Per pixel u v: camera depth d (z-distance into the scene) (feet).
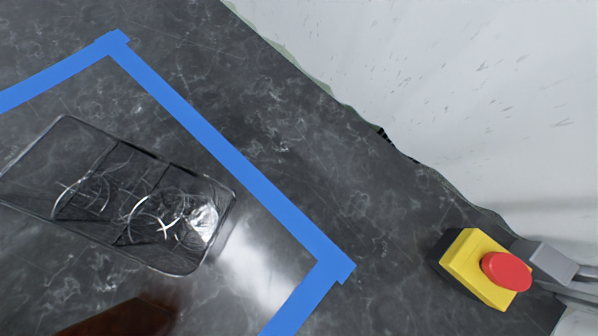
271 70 1.458
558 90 0.673
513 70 0.694
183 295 1.082
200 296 1.081
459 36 0.748
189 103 1.381
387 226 1.179
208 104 1.381
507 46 0.679
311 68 1.392
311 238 1.157
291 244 1.148
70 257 1.131
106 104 1.370
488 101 0.791
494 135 0.884
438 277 1.115
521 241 1.135
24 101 1.364
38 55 1.453
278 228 1.171
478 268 0.966
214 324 1.050
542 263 1.033
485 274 0.917
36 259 1.131
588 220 0.922
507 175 0.979
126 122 1.339
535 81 0.682
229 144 1.306
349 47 1.068
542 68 0.652
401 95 1.058
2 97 1.368
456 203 1.218
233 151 1.293
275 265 1.120
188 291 1.086
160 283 1.096
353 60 1.077
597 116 0.685
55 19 1.530
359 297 1.084
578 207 0.911
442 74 0.867
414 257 1.138
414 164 1.279
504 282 0.878
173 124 1.339
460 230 1.085
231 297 1.079
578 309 1.061
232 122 1.348
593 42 0.576
